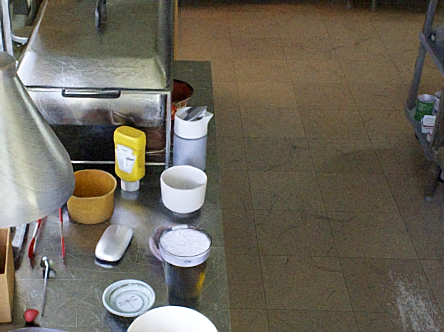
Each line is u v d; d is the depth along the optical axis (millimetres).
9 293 1414
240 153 3715
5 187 940
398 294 2905
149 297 1468
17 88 941
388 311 2827
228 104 4130
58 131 2012
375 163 3666
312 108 4112
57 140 1008
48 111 1771
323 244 3141
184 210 1688
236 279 2948
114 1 2000
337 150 3758
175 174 1742
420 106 3628
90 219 1673
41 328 1321
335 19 5154
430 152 3410
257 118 4009
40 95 1749
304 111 4082
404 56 4681
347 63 4587
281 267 3014
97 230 1664
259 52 4696
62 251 1598
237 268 3002
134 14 1930
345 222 3270
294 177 3550
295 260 3052
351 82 4379
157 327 1343
